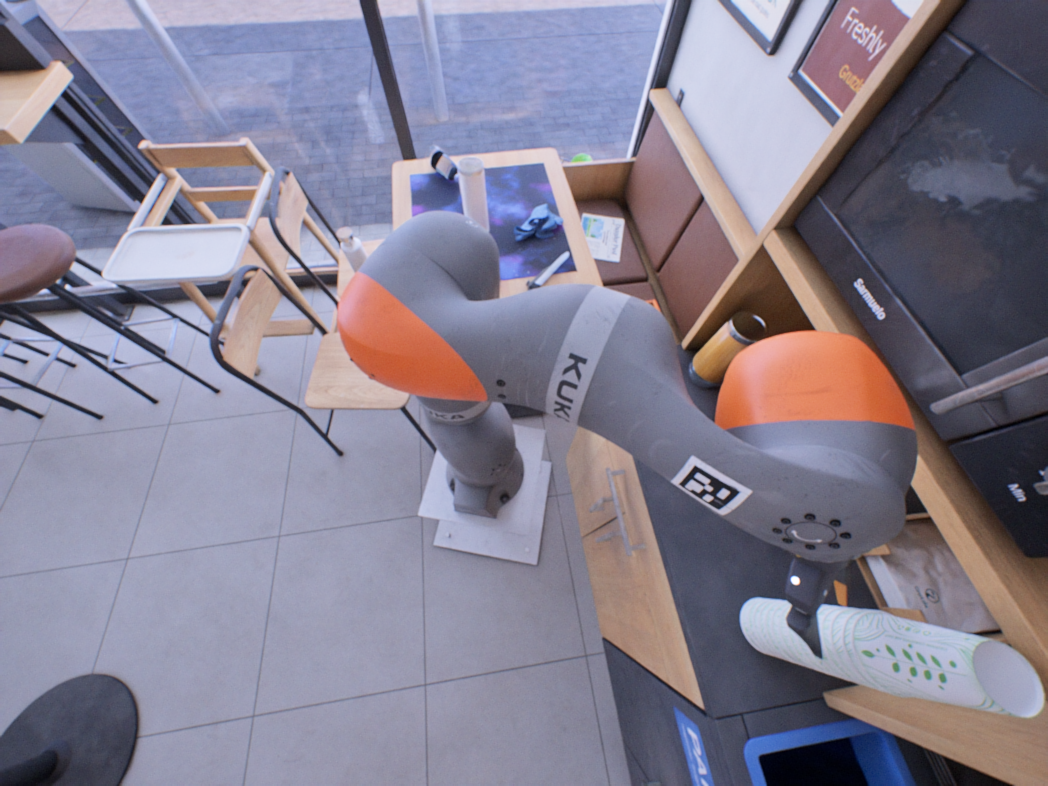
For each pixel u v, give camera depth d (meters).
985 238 0.341
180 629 1.388
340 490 1.624
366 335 0.337
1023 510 0.333
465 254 0.373
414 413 1.792
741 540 0.665
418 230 0.368
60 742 1.217
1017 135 0.314
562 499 1.615
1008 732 0.400
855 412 0.248
